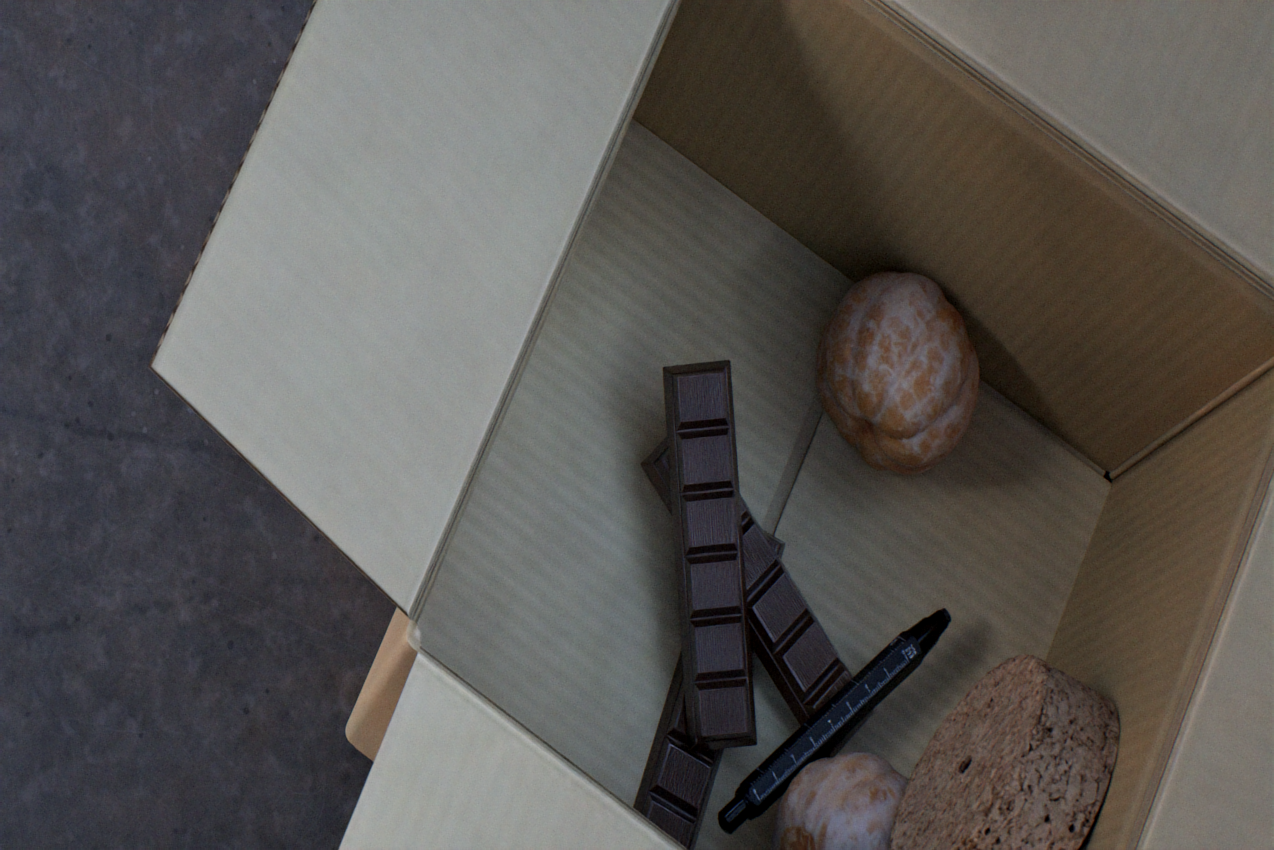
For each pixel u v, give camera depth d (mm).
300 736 1145
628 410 1171
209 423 926
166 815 1137
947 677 1157
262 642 1152
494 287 973
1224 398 1064
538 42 981
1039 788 1002
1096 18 998
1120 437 1147
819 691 1137
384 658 1042
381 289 954
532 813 937
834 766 1098
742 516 1145
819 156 1119
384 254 954
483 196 971
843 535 1166
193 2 1201
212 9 1201
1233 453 1028
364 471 951
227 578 1156
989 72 1003
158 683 1146
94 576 1153
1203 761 960
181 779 1140
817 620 1147
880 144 1081
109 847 1133
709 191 1190
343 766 1144
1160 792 962
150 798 1138
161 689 1146
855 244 1159
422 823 925
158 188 1185
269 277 935
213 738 1143
